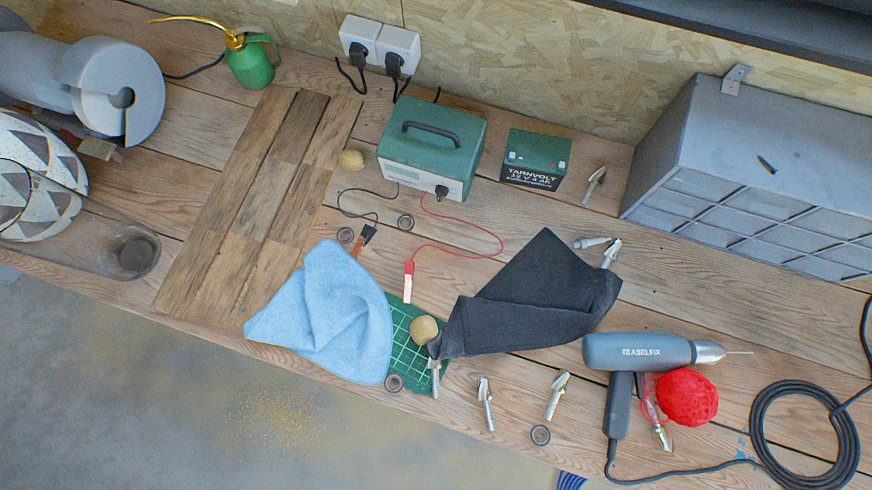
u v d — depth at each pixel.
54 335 1.728
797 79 0.653
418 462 1.584
